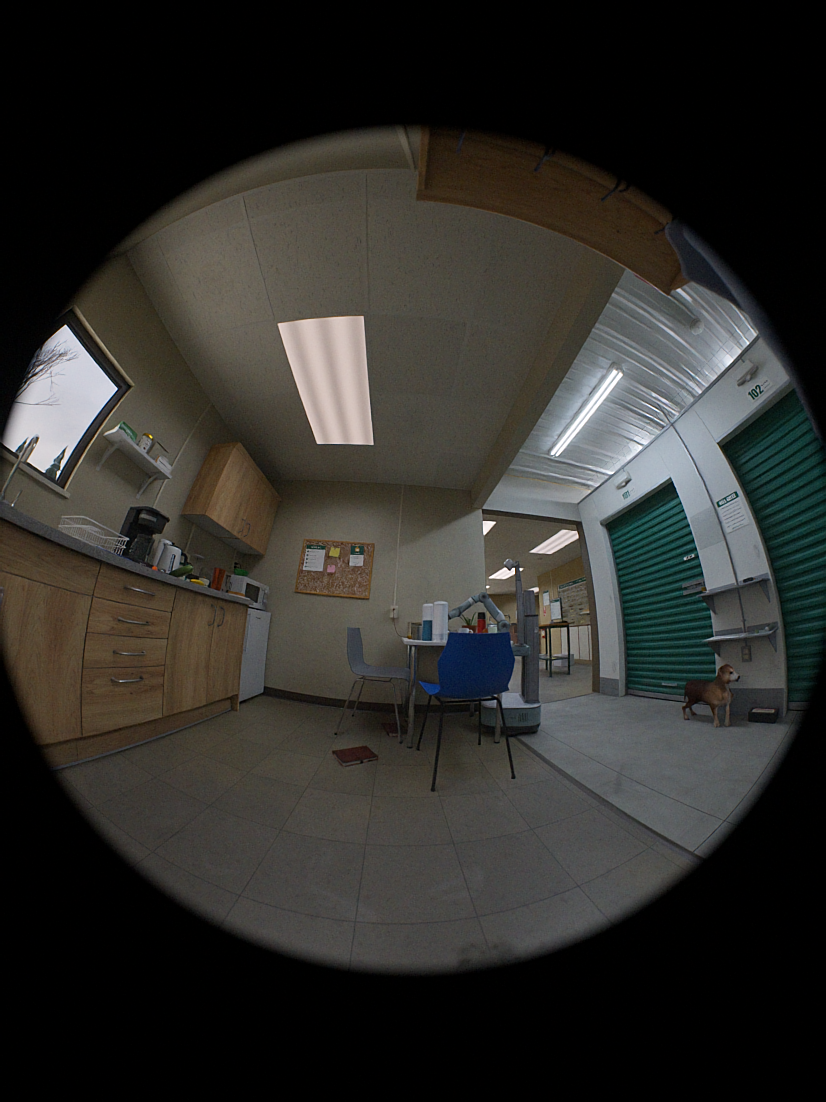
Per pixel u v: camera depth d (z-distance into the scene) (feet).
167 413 3.469
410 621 6.689
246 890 0.589
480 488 7.903
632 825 1.116
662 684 4.527
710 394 2.878
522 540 13.595
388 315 3.363
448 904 0.776
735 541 2.817
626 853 0.799
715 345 2.246
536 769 2.970
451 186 0.654
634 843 0.868
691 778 1.297
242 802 1.688
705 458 3.481
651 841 0.779
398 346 4.015
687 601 4.353
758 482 2.253
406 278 2.677
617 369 4.049
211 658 3.810
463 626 6.836
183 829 0.898
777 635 1.542
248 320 3.036
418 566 7.945
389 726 5.135
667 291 0.886
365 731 4.844
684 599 4.481
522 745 3.986
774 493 1.881
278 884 0.766
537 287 2.513
